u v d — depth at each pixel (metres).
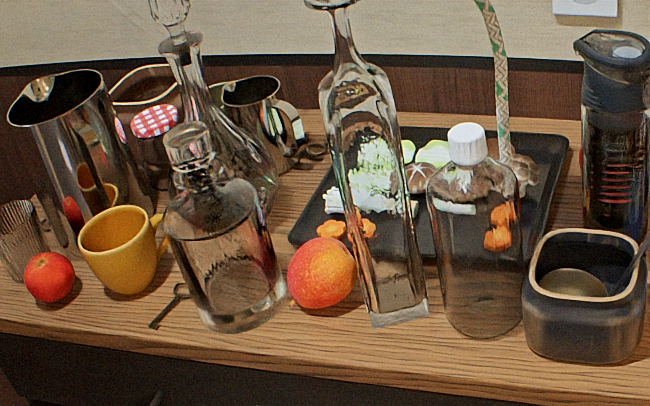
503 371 0.827
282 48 1.150
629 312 0.788
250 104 1.013
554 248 0.872
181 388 0.968
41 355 0.988
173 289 0.927
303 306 0.886
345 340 0.866
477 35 1.088
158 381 0.968
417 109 1.187
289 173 1.093
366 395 0.904
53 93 0.948
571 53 1.083
